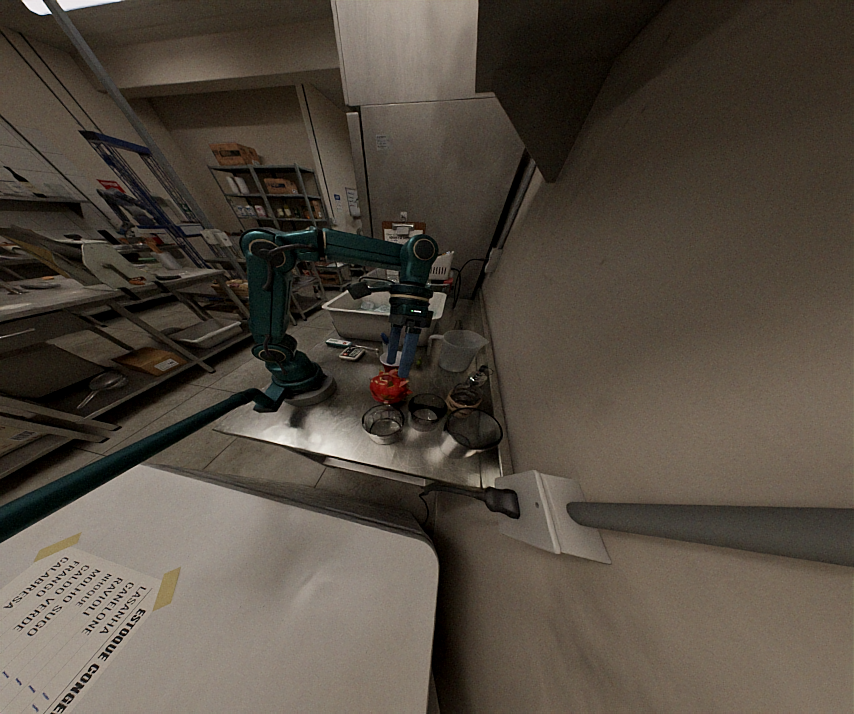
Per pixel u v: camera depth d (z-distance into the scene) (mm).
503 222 992
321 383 504
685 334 139
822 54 109
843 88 100
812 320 92
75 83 2116
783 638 81
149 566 260
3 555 265
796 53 119
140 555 268
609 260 227
